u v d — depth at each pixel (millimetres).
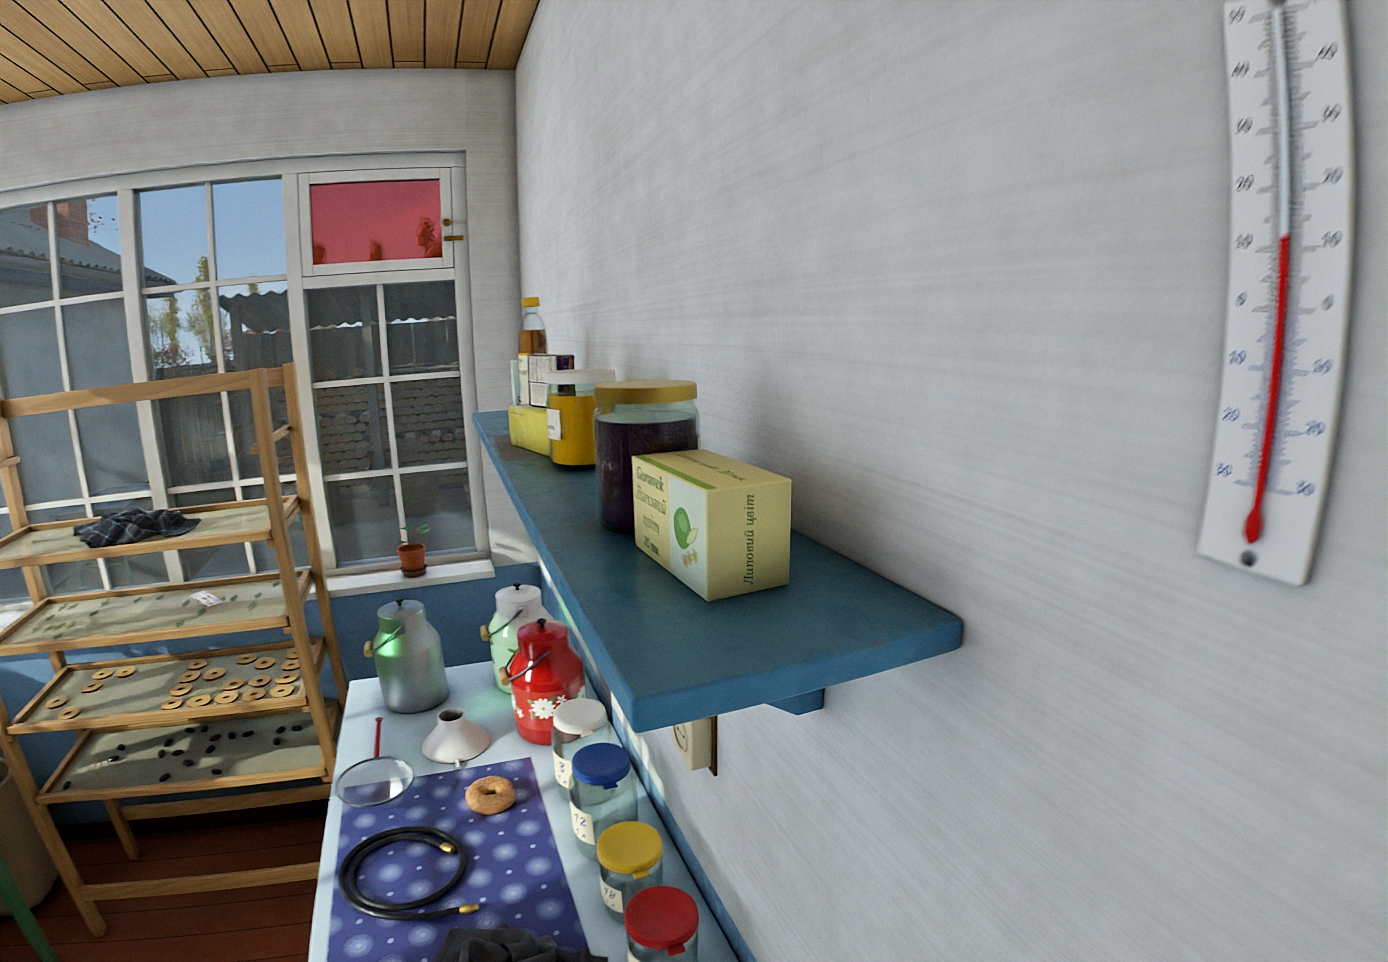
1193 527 223
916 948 410
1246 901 194
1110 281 246
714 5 549
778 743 602
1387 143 134
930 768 393
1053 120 256
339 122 1630
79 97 1337
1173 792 232
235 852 1804
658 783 1030
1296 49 148
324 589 1768
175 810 1740
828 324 458
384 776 1123
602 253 1009
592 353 1133
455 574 1957
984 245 312
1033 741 311
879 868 453
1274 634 192
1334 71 139
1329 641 172
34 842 1438
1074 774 285
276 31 1296
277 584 1672
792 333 506
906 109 346
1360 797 157
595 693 1431
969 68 296
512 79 1767
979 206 310
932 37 314
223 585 1659
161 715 1354
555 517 583
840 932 512
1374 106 134
